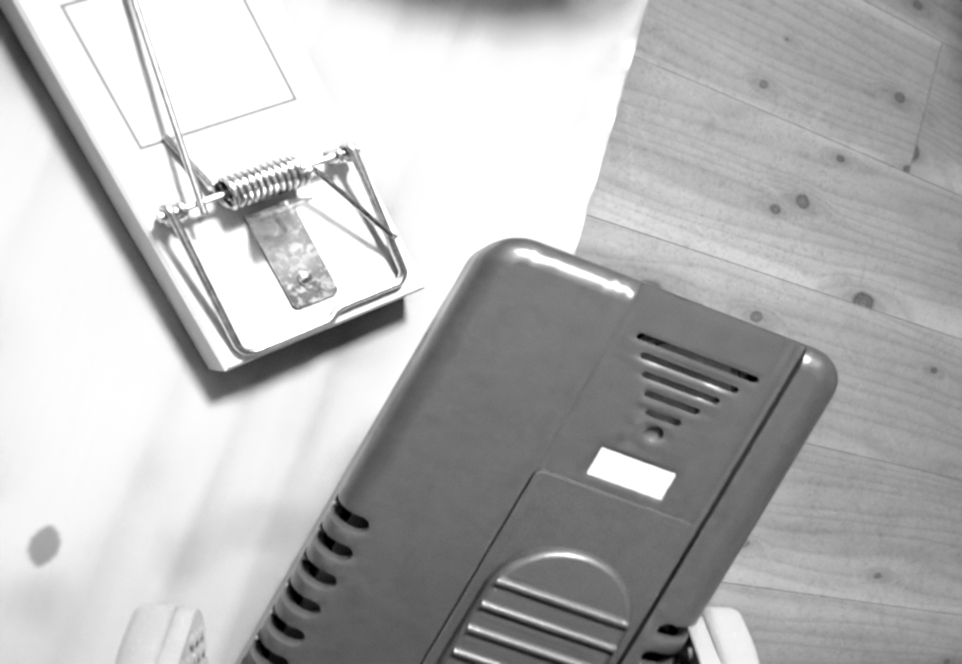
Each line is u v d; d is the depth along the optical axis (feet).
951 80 4.741
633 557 0.664
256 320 0.792
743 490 0.663
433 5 0.873
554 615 0.652
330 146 0.807
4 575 0.756
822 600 4.610
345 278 0.821
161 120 0.749
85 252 0.765
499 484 0.651
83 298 0.767
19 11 0.703
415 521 0.649
